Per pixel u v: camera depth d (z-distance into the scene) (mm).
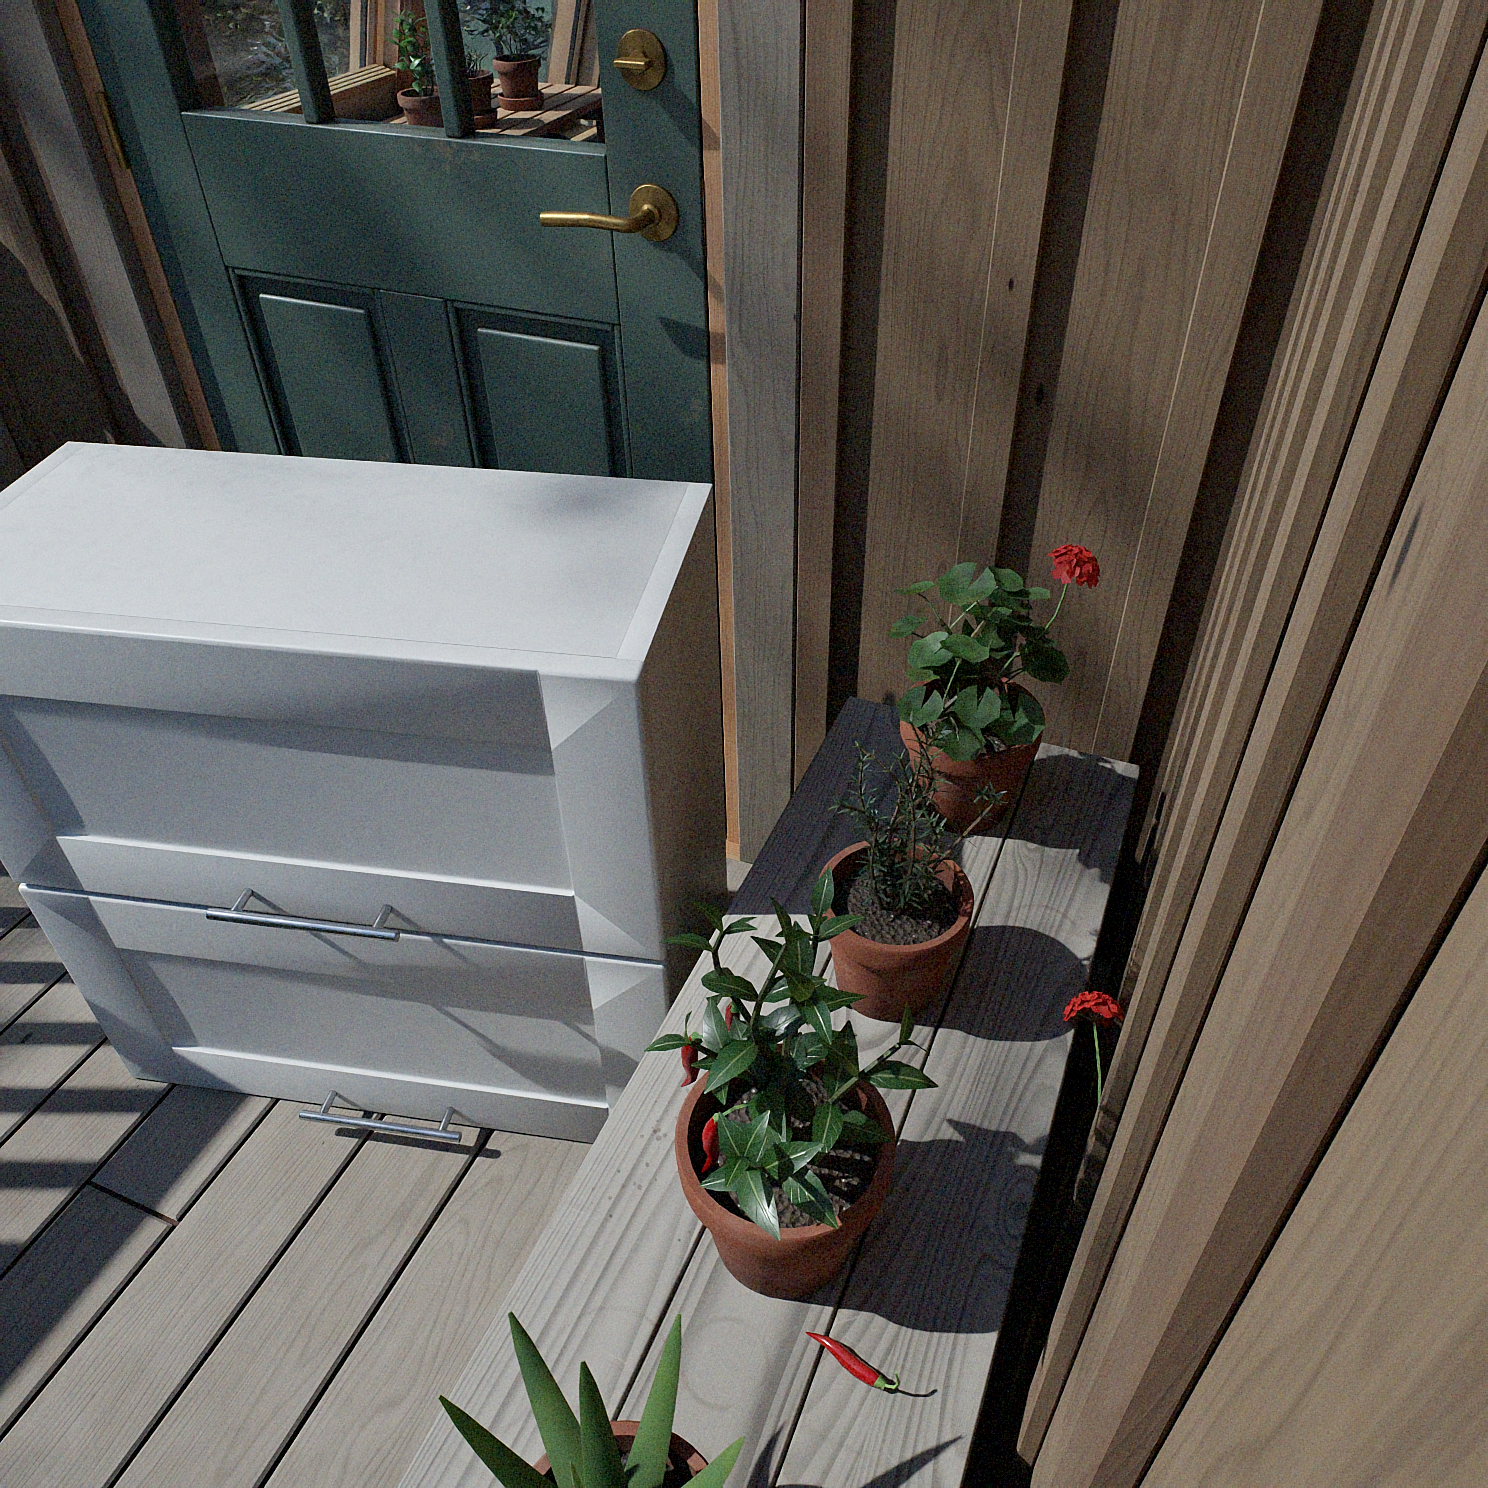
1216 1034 472
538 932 1255
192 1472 1236
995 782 1226
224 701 1109
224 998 1448
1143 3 1018
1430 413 337
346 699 1081
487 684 1042
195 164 1528
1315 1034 226
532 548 1175
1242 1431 257
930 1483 809
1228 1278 285
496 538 1191
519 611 1090
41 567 1161
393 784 1154
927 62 1110
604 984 1295
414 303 1524
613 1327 892
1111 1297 618
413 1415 1275
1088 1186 966
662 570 1141
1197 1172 310
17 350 1854
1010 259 1173
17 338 1838
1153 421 1231
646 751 1067
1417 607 298
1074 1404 670
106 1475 1235
